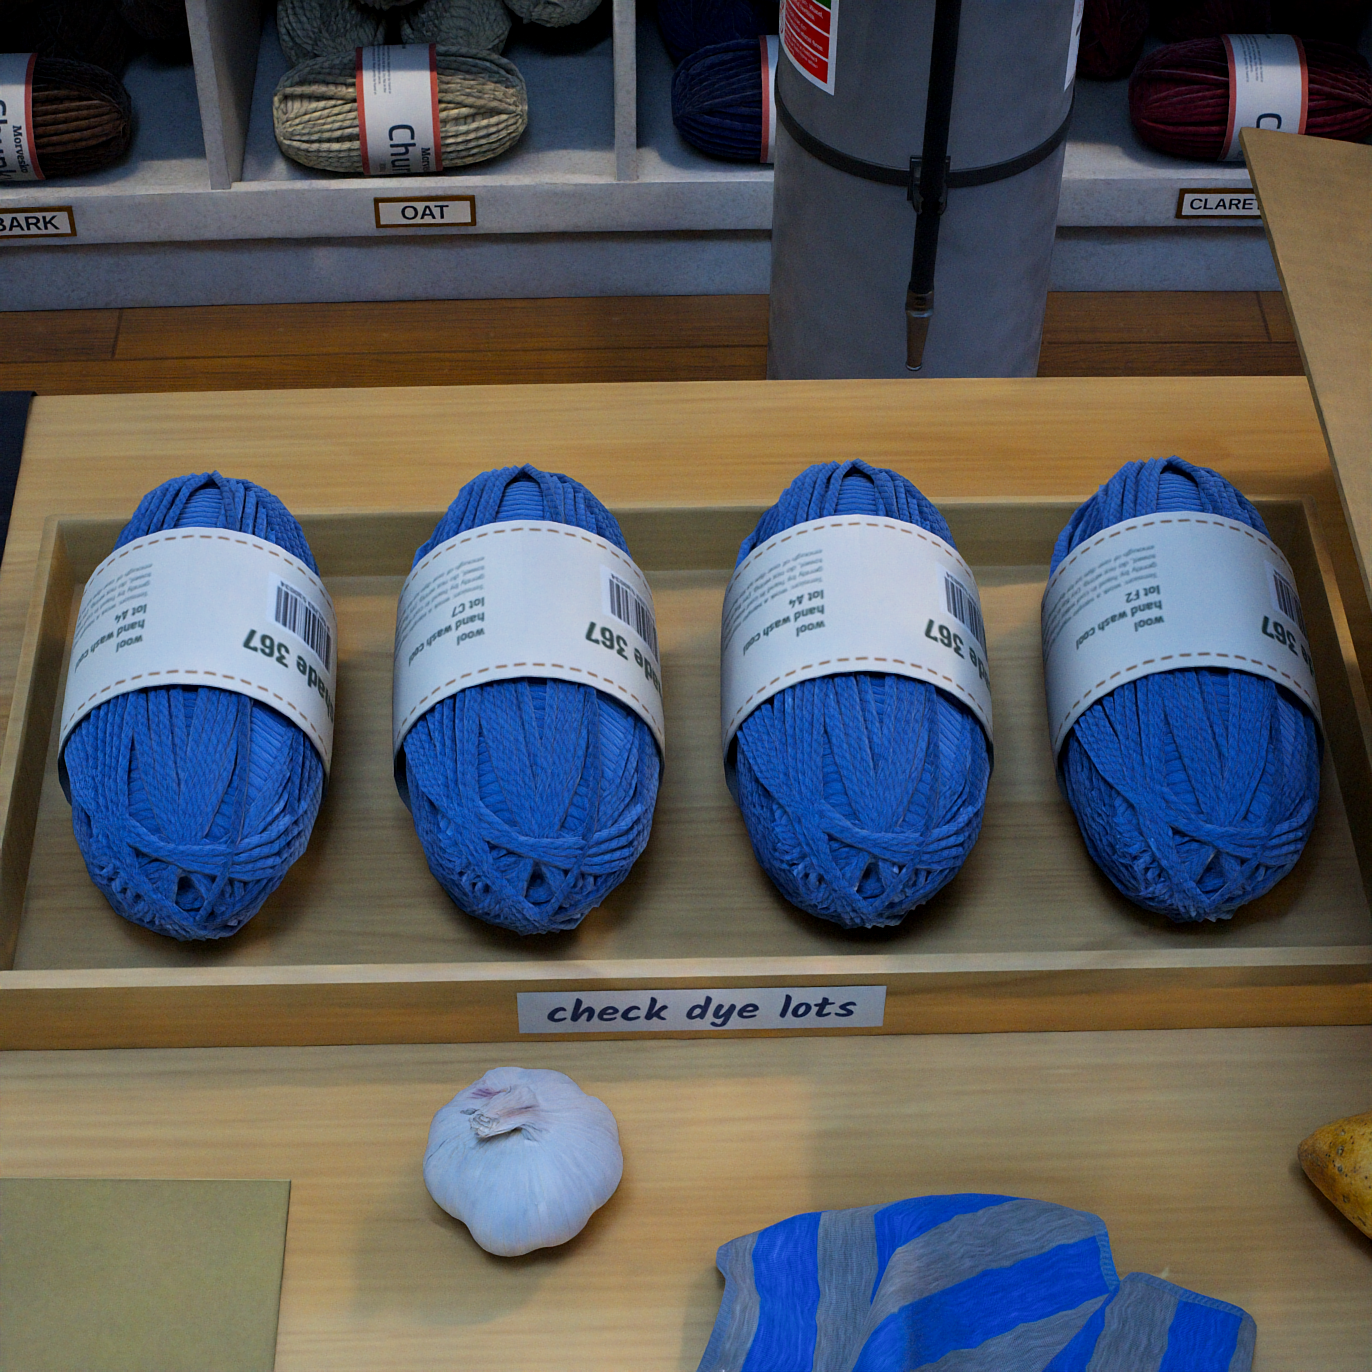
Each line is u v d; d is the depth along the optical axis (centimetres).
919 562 78.1
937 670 75.7
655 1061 76.6
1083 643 77.8
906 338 187.7
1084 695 76.8
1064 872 80.3
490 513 79.5
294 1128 75.2
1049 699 79.3
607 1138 71.0
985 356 190.2
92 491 91.5
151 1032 76.2
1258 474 91.9
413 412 93.9
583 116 222.0
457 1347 70.8
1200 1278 72.0
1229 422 93.6
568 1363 70.5
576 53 227.9
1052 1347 70.6
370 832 81.4
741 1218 73.3
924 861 74.6
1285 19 231.5
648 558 87.9
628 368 216.6
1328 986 75.8
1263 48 211.6
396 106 209.9
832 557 77.8
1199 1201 73.5
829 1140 74.9
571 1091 71.5
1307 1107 75.5
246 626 76.6
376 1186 74.0
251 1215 73.2
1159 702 75.0
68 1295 71.5
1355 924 79.0
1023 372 195.0
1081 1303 71.4
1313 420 93.6
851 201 180.5
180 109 223.2
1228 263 220.6
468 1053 76.7
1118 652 76.4
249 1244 72.6
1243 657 75.4
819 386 94.7
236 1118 75.4
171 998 75.1
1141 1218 73.2
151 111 223.0
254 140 220.3
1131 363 217.0
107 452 92.7
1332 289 69.2
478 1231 70.5
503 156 218.6
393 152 212.0
